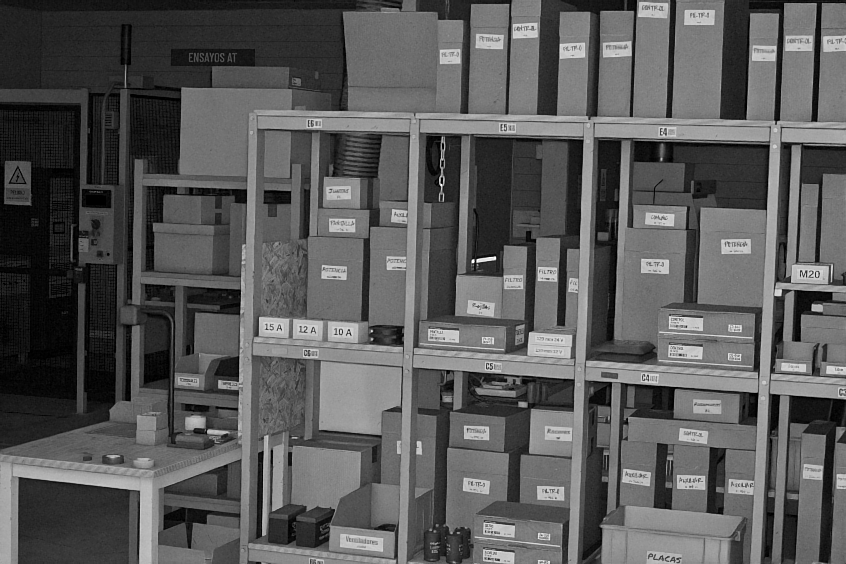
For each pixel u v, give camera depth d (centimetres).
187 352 1187.6
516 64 479.0
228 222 696.6
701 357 455.5
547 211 979.3
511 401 647.4
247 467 503.0
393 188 723.1
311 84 686.1
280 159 660.5
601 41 473.2
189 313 1164.9
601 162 1056.8
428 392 603.4
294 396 539.6
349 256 516.5
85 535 760.2
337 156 673.9
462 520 510.6
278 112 491.9
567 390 706.2
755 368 455.0
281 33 1366.9
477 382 698.4
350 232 518.6
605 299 512.5
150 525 464.3
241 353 501.8
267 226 679.0
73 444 496.2
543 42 480.7
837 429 530.2
